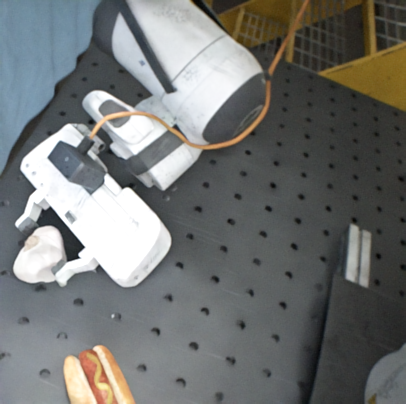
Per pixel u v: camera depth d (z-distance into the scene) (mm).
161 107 473
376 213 683
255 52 888
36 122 1896
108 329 600
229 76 371
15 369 577
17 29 607
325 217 679
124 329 599
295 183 711
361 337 531
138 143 478
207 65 373
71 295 624
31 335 598
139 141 476
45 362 580
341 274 610
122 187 707
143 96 807
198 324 600
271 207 688
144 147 476
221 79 372
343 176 721
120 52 414
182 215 681
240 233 665
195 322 601
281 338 585
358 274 589
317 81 849
